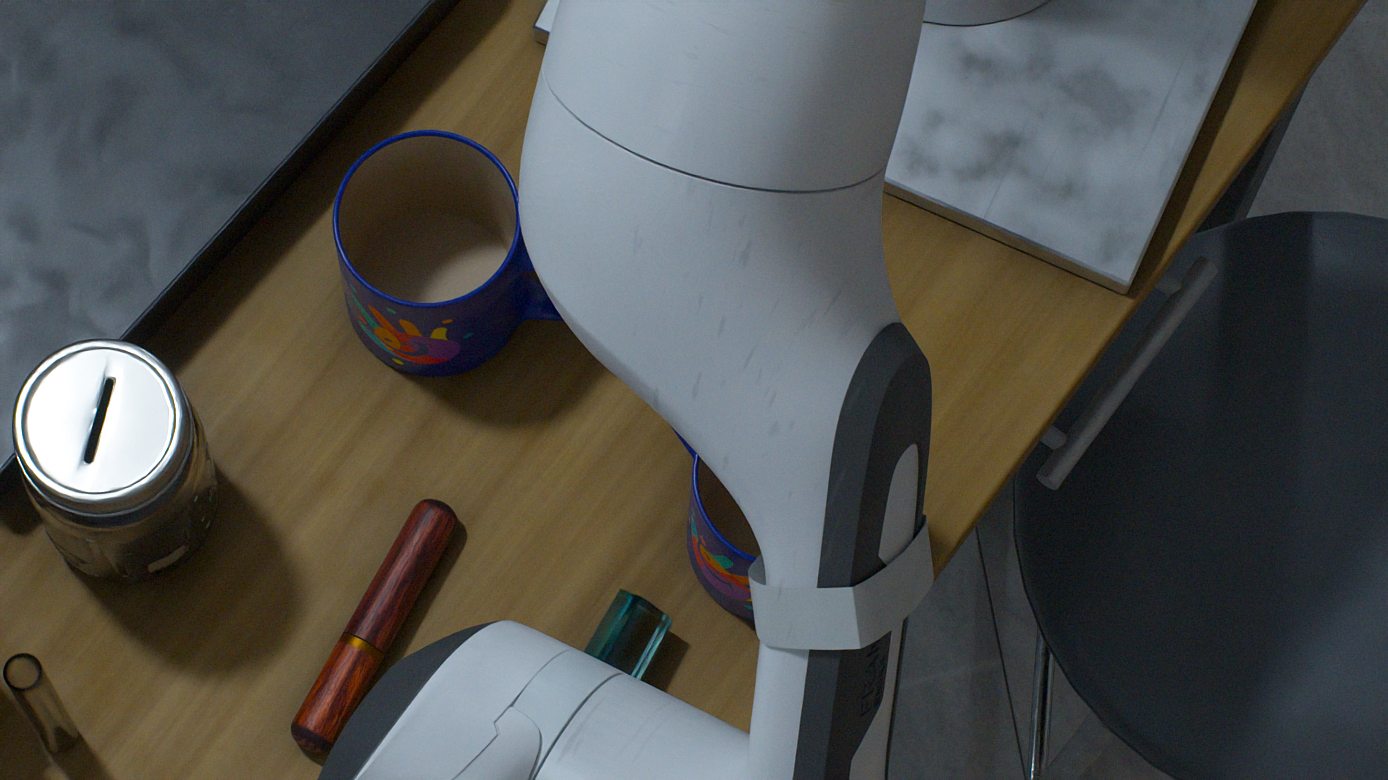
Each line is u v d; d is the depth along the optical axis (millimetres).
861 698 1253
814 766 1252
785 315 1196
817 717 1246
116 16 1838
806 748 1251
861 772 1271
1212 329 2099
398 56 1815
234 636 1755
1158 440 2080
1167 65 1827
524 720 1298
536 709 1304
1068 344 1802
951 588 2541
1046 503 2083
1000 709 2518
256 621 1757
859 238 1210
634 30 1165
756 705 1259
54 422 1644
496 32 1843
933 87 1822
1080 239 1801
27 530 1767
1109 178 1810
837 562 1223
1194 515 2067
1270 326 2100
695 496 1674
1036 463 2092
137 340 1771
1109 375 2097
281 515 1772
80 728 1741
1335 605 2054
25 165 1815
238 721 1743
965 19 1827
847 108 1174
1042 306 1807
